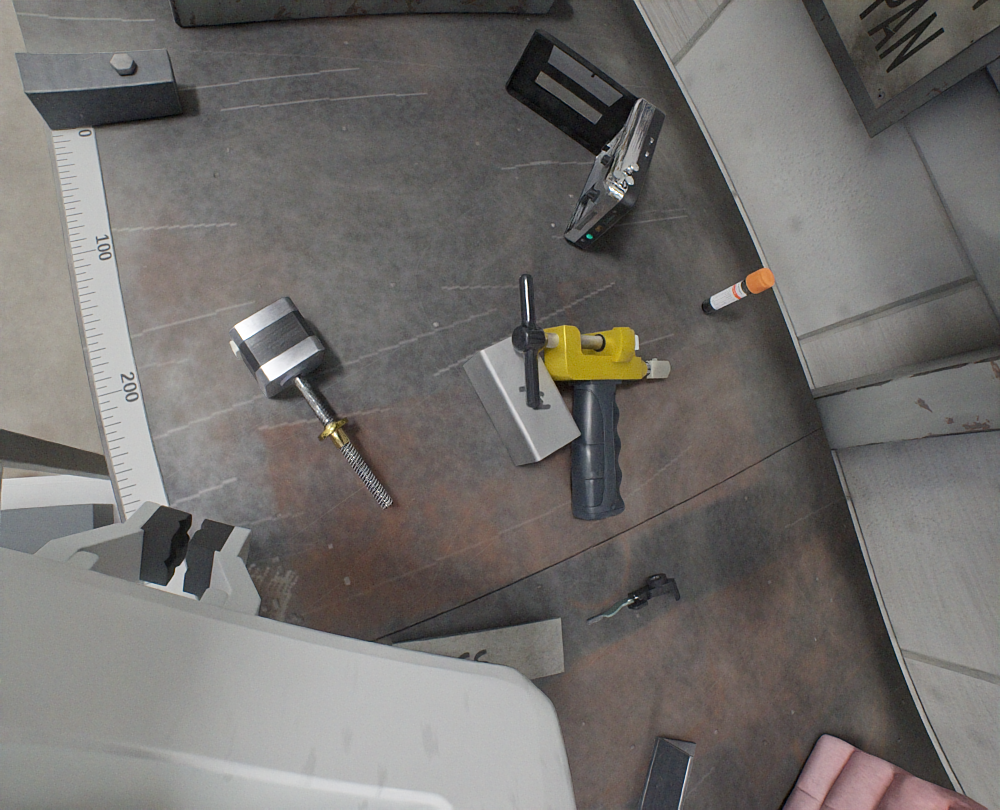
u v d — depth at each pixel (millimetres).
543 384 355
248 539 153
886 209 463
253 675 94
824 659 437
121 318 314
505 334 399
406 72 424
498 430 374
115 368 307
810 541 458
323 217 374
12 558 98
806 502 466
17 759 69
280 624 110
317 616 317
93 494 831
